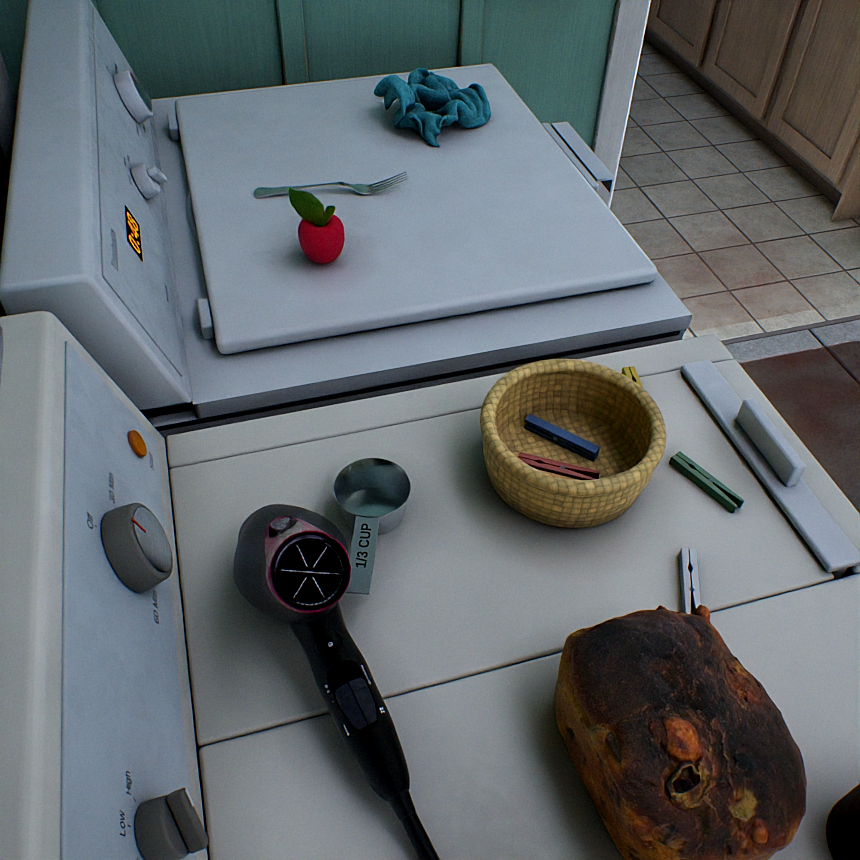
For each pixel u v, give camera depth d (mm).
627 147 3089
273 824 555
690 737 501
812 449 2056
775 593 689
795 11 2723
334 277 932
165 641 609
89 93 940
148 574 584
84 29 1053
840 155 2645
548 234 998
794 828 494
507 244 982
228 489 752
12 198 774
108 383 716
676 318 935
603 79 1562
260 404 851
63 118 883
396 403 832
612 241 991
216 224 1000
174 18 1285
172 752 550
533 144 1150
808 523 725
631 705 519
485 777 580
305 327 874
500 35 1450
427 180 1079
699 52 3255
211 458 778
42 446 565
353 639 651
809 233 2720
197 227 1000
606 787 531
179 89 1362
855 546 721
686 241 2674
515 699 619
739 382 862
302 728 601
